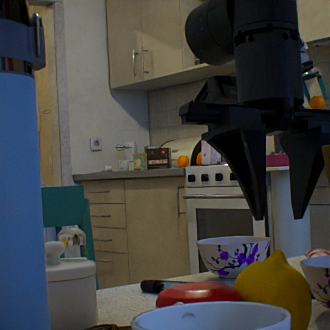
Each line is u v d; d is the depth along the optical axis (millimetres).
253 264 529
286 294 503
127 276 4029
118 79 4466
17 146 363
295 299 504
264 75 575
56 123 4406
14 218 359
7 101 360
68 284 635
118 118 4653
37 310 370
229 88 636
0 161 355
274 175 2597
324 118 623
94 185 4288
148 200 3828
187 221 3557
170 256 3685
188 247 3558
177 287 499
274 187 2601
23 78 371
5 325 352
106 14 4627
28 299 363
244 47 588
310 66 3046
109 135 4606
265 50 577
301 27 3201
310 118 616
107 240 4112
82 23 4515
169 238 3686
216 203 3315
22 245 362
